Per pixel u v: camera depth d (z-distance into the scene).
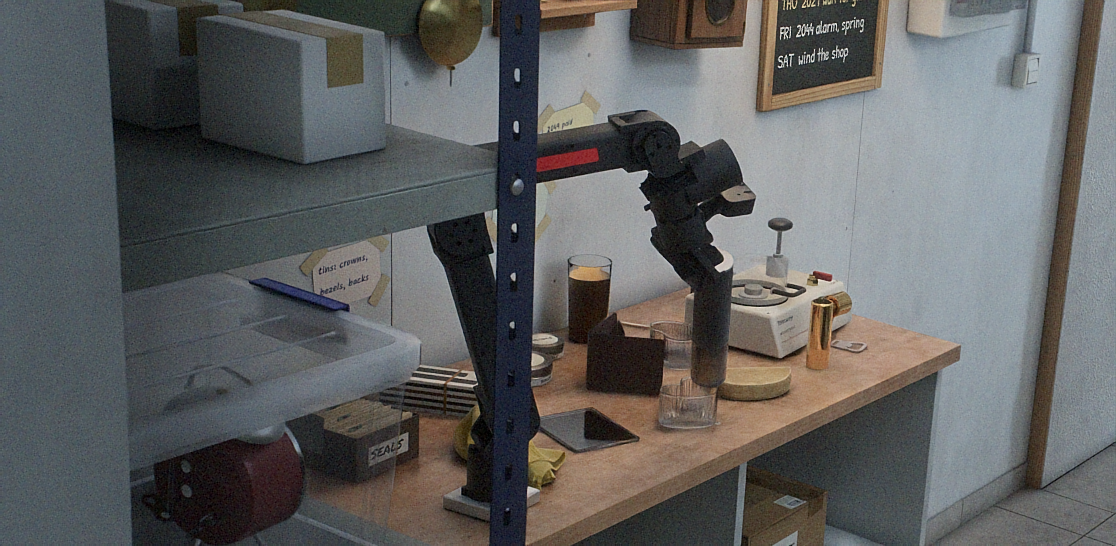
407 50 2.511
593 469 2.392
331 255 2.484
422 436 2.450
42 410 0.896
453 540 2.161
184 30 1.273
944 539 4.322
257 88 1.227
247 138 1.244
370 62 1.255
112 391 0.926
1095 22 4.276
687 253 2.279
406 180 1.212
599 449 2.458
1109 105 4.433
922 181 3.832
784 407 2.668
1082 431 4.808
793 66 3.298
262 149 1.239
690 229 2.244
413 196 1.206
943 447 4.233
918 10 3.588
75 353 0.903
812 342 2.823
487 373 2.175
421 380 2.521
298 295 1.422
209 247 1.080
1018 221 4.276
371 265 2.550
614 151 2.148
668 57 2.997
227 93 1.242
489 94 2.665
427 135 1.338
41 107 0.856
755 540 2.901
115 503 0.945
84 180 0.883
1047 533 4.409
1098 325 4.722
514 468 1.359
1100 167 4.480
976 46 3.887
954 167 3.938
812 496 3.048
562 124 2.813
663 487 2.376
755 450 2.547
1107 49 4.342
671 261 2.326
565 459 2.416
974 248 4.116
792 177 3.401
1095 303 4.668
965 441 4.327
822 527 3.093
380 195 1.183
